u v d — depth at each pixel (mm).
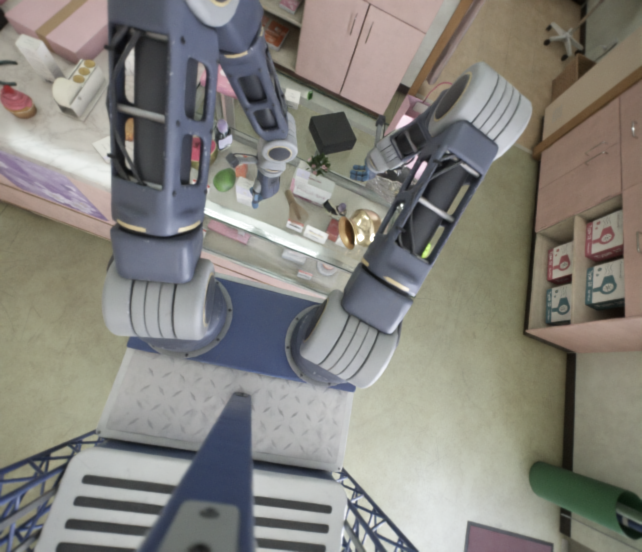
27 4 857
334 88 2160
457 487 1761
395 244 396
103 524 441
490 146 391
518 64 2951
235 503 127
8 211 1571
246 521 115
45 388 1419
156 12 259
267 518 492
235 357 562
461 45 2815
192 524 102
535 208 2484
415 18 1637
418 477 1723
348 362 417
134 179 325
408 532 1636
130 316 369
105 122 875
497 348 2067
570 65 2802
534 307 2111
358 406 1744
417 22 1651
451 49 2235
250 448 217
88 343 1506
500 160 2547
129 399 539
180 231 344
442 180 402
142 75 289
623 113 1950
